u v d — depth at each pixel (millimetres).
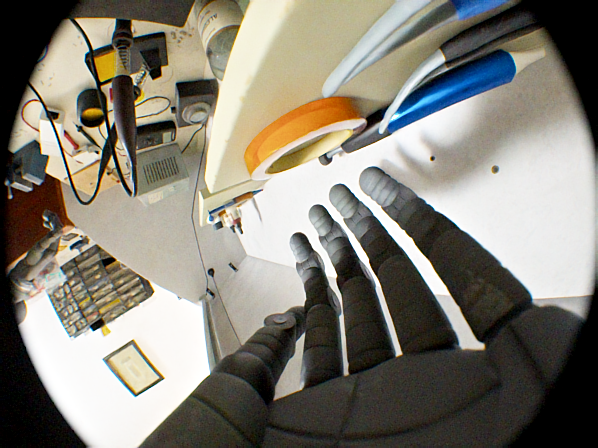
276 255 477
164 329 1083
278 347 52
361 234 72
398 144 133
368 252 68
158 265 533
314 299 79
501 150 68
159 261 538
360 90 65
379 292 216
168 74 243
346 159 183
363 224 72
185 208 632
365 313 52
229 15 133
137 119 290
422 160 122
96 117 166
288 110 61
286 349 55
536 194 53
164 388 913
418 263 160
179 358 1100
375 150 152
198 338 1264
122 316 799
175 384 996
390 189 55
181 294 576
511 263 79
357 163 174
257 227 505
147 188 420
